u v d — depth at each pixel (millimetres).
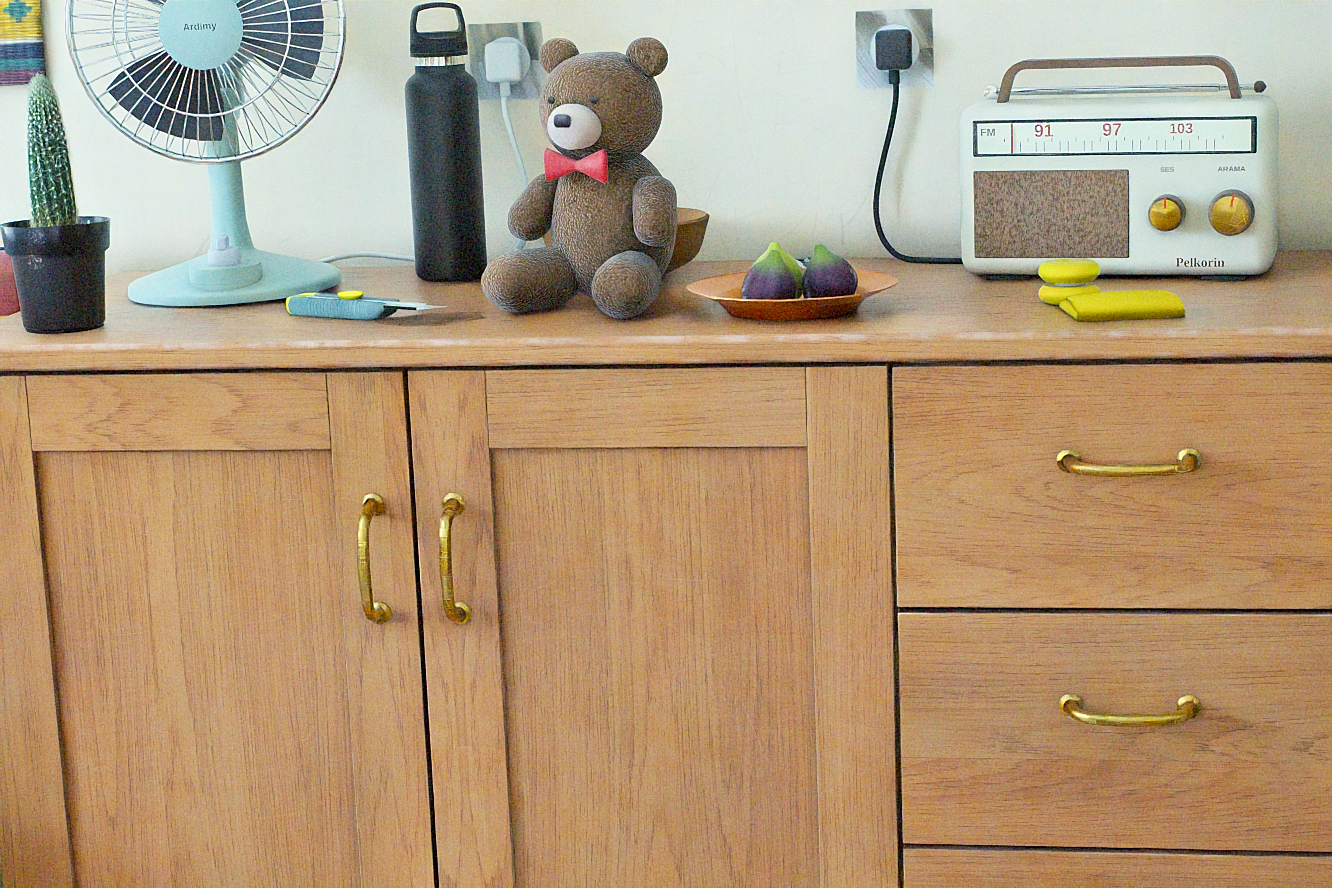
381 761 2333
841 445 2201
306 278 2507
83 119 2734
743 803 2293
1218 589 2175
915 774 2253
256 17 2432
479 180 2566
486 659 2295
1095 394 2157
